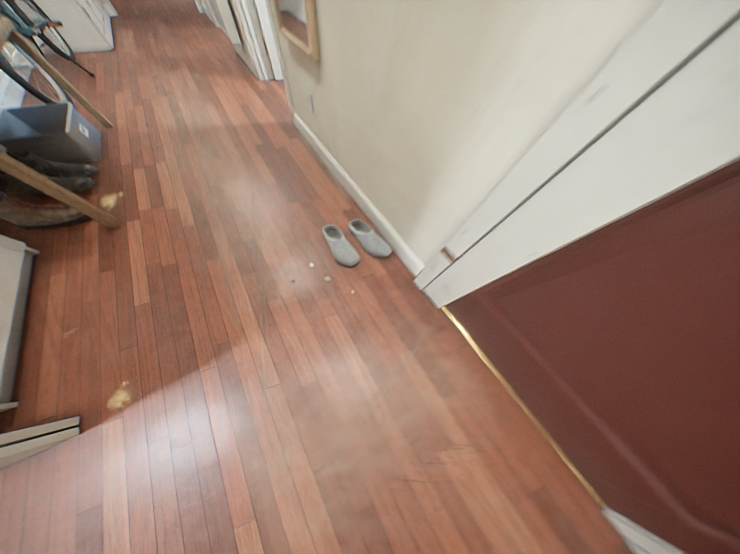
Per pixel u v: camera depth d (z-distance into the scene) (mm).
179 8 2790
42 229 999
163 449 633
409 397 724
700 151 216
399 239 941
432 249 766
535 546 567
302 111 1294
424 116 529
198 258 957
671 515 450
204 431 657
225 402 696
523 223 406
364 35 579
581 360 469
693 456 371
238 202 1135
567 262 409
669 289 304
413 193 712
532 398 665
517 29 314
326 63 810
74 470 603
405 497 603
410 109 558
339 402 709
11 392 685
